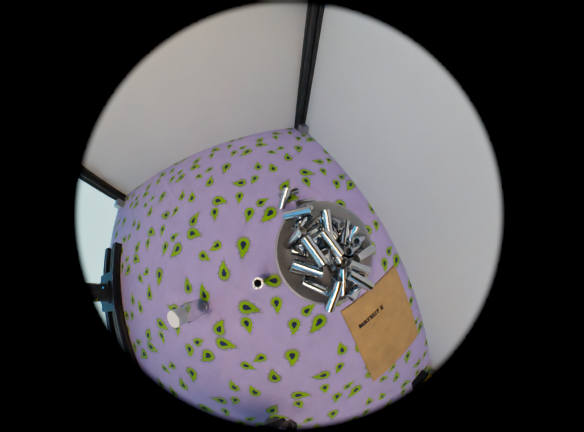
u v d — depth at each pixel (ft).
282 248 0.723
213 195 0.960
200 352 0.396
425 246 0.551
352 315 0.608
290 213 0.675
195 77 0.492
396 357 0.375
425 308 0.504
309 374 0.399
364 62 0.363
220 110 0.935
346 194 1.063
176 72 0.351
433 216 0.465
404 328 0.503
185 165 1.131
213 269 0.701
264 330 0.557
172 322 0.297
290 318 0.608
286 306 0.643
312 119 1.281
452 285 0.309
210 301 0.599
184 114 0.744
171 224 0.801
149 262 0.617
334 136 1.104
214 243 0.782
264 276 0.665
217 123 1.055
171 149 0.966
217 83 0.655
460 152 0.201
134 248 0.628
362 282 0.501
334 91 0.761
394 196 0.745
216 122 1.038
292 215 0.670
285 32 0.367
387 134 0.589
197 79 0.520
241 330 0.539
